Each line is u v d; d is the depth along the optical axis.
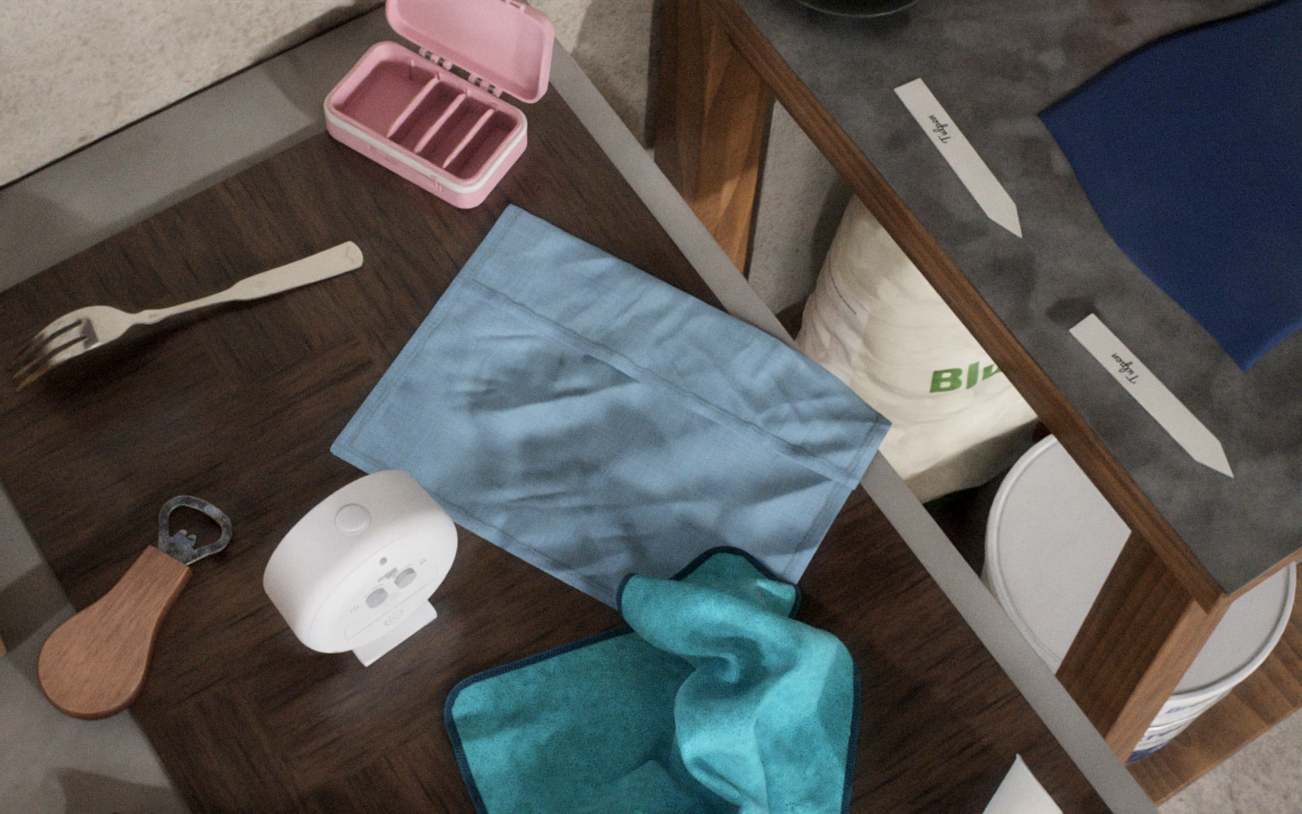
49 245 1.205
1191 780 1.781
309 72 1.269
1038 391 1.203
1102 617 1.315
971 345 1.588
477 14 1.215
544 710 1.079
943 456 1.713
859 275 1.552
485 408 1.163
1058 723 1.096
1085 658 1.364
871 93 1.278
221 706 1.078
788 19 1.302
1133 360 1.198
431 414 1.160
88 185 1.225
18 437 1.144
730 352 1.184
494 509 1.135
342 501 1.031
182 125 1.247
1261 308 1.219
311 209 1.220
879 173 1.253
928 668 1.104
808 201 1.843
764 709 1.078
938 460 1.713
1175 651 1.292
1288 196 1.256
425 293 1.197
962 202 1.244
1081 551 1.655
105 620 1.086
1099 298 1.218
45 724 1.072
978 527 1.884
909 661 1.105
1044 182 1.254
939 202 1.244
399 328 1.185
